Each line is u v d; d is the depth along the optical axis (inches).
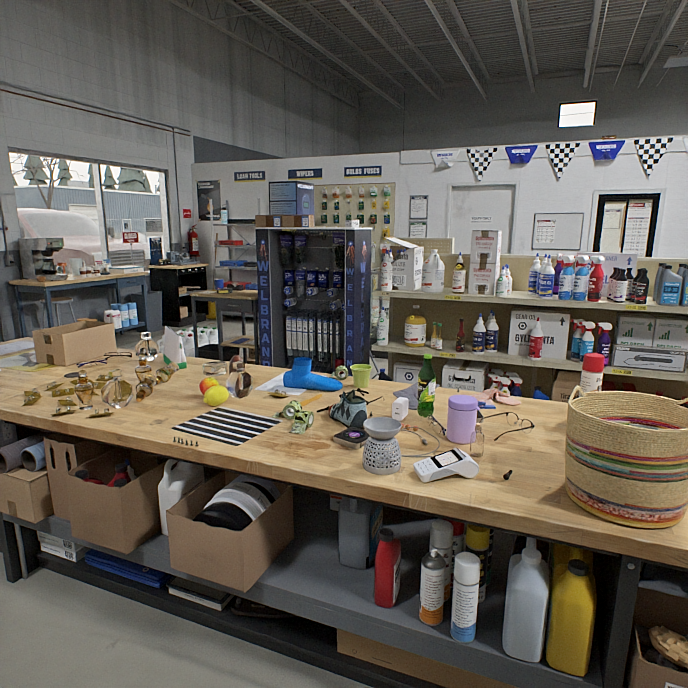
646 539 44.26
